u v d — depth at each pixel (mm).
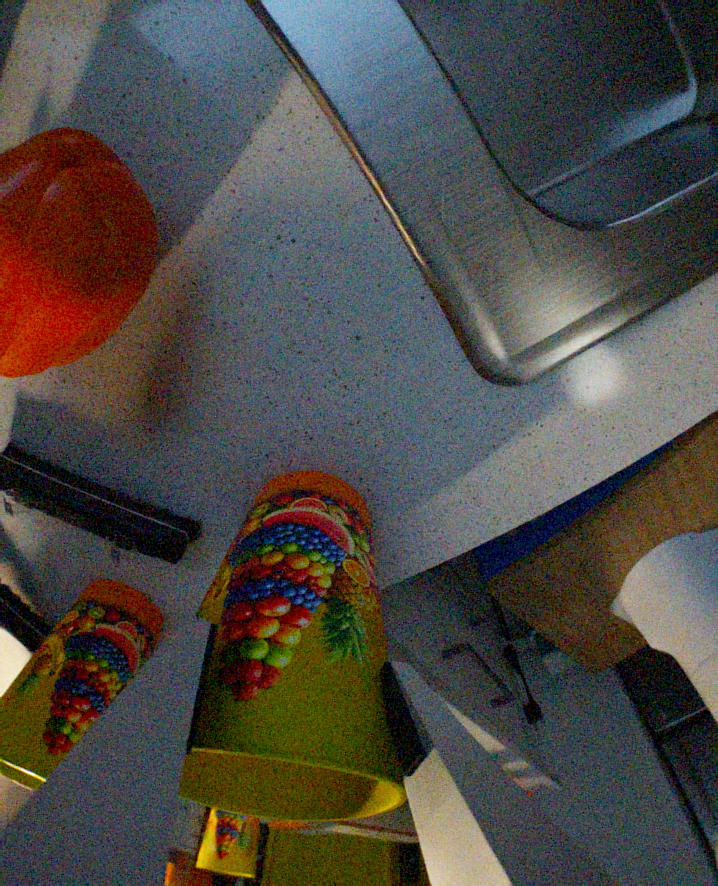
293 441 171
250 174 122
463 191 124
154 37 95
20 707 124
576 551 382
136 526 167
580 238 130
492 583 407
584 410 166
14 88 96
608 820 866
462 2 209
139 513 174
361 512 170
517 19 213
